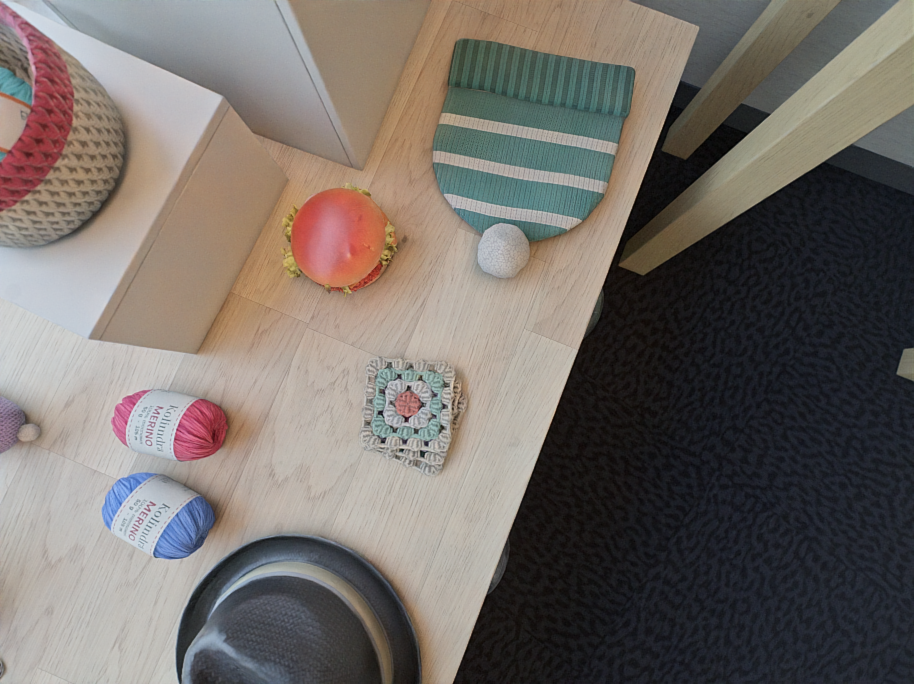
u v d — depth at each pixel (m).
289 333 0.545
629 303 1.008
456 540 0.520
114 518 0.457
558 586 0.943
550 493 0.963
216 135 0.418
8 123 0.347
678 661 0.929
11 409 0.506
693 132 0.953
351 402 0.536
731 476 0.969
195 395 0.536
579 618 0.937
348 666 0.430
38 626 0.508
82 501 0.523
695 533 0.956
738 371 0.993
